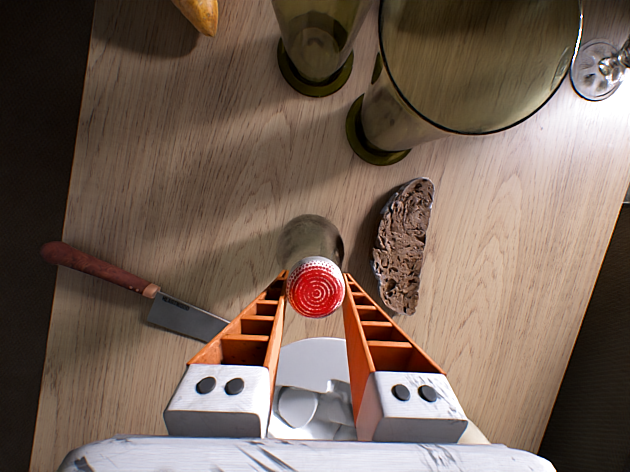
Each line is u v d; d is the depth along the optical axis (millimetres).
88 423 308
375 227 306
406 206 294
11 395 1045
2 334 1017
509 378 340
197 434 61
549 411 350
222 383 63
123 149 278
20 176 959
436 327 325
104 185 281
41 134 949
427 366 76
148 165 281
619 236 373
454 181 306
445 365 332
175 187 286
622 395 332
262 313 102
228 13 271
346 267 309
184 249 294
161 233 290
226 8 270
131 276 281
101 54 267
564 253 326
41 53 921
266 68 279
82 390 303
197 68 274
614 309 359
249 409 58
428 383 68
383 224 293
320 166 294
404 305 303
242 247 298
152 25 267
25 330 1021
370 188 301
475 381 337
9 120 937
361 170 298
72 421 307
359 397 79
